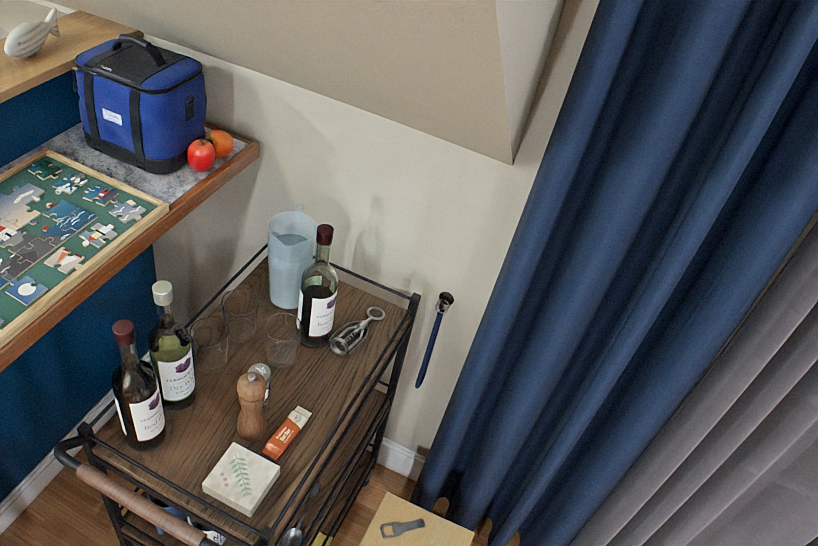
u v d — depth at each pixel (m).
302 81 1.273
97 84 1.204
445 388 1.732
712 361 1.335
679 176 1.097
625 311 1.225
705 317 1.086
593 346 1.391
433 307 1.573
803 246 1.025
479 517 1.820
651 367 1.265
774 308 1.066
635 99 0.977
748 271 0.990
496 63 0.696
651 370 1.263
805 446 1.275
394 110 1.195
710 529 1.552
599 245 1.079
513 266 1.171
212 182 1.326
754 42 0.912
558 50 1.093
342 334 1.363
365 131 1.353
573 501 1.536
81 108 1.263
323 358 1.330
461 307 1.537
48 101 1.282
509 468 1.666
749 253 0.981
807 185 0.872
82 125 1.390
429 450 1.785
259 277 1.473
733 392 1.141
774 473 1.355
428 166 1.342
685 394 1.275
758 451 1.227
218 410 1.186
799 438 1.273
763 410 1.137
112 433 1.102
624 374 1.399
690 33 0.829
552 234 1.261
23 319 0.937
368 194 1.449
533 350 1.316
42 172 1.215
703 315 1.091
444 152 1.307
